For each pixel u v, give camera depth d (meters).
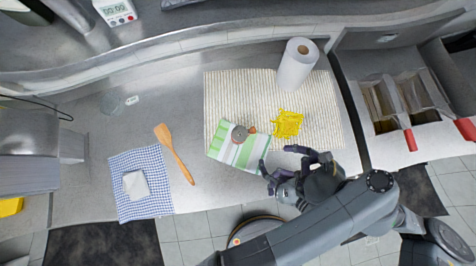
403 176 1.648
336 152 0.814
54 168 0.617
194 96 0.870
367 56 0.926
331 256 1.510
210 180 0.792
